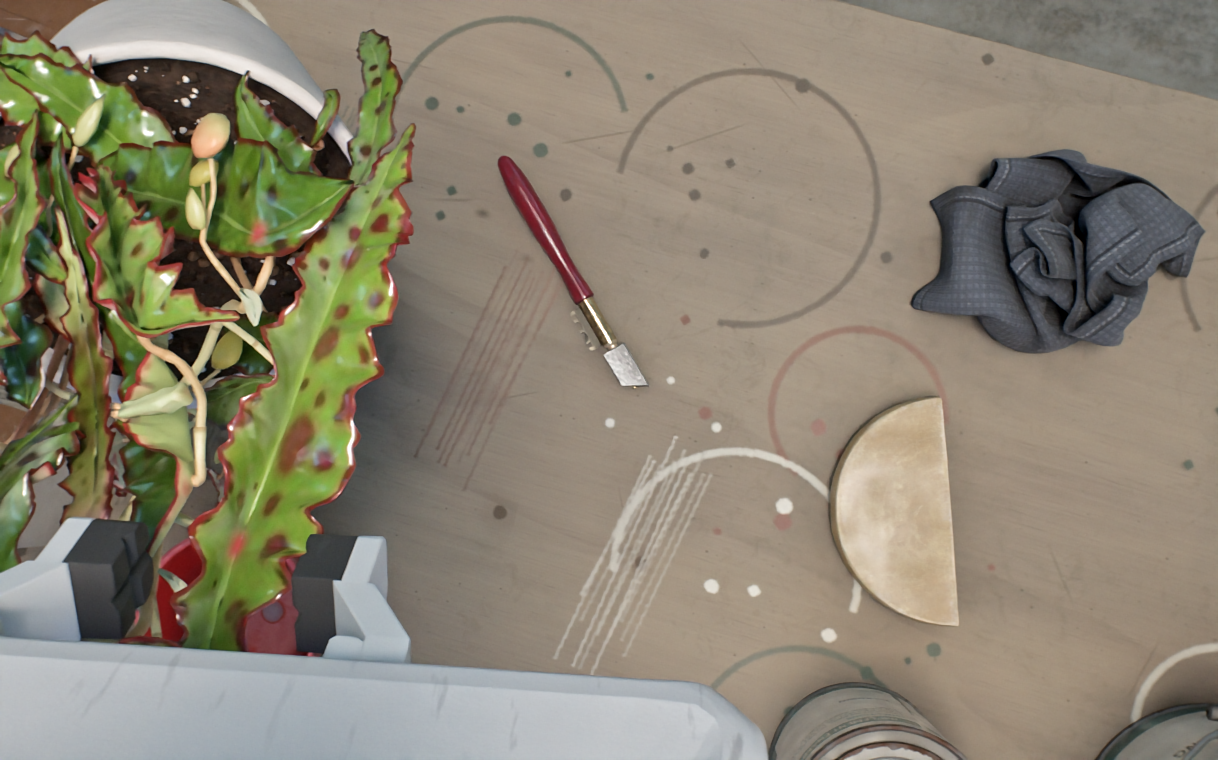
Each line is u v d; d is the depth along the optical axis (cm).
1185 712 72.0
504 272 78.7
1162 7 150.4
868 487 73.2
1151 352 75.4
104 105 32.8
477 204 79.2
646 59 79.2
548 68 79.6
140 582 24.1
